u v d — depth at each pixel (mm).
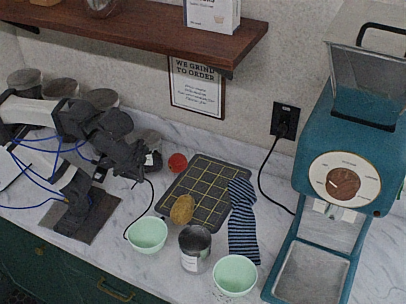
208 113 1318
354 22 676
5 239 1481
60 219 1184
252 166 1364
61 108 942
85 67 1483
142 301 1196
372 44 612
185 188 1302
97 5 1038
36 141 1069
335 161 710
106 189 1304
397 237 1142
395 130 722
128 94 1464
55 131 1460
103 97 1333
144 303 1199
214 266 991
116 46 1347
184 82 1285
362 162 684
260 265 1084
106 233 1169
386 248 1115
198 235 1073
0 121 964
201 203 1253
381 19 689
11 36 1536
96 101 1315
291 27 1024
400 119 748
